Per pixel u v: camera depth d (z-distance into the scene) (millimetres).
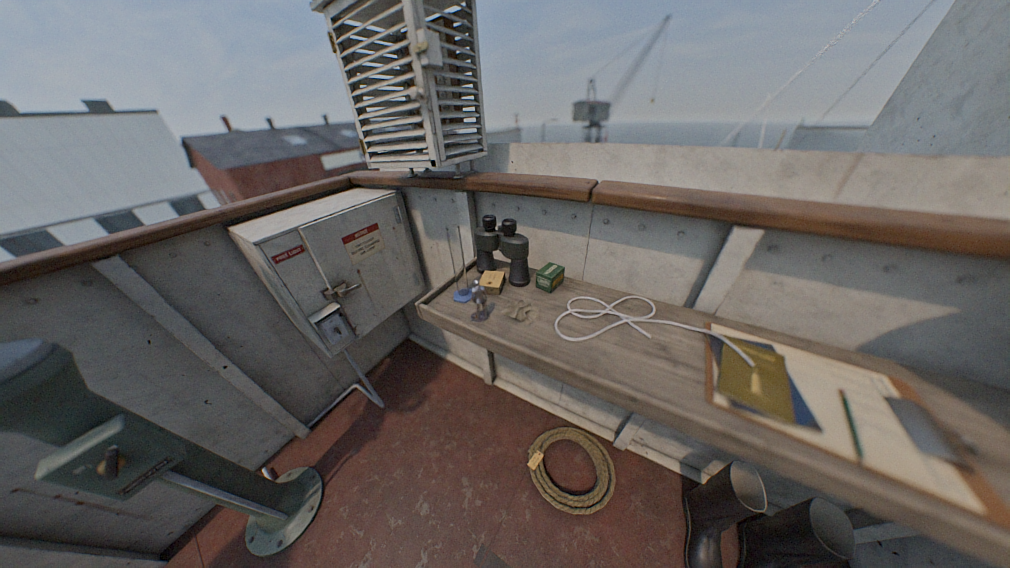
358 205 815
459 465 1014
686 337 481
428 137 561
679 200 457
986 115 623
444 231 981
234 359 862
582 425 1118
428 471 998
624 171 660
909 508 229
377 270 935
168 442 509
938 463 260
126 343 620
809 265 437
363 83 647
